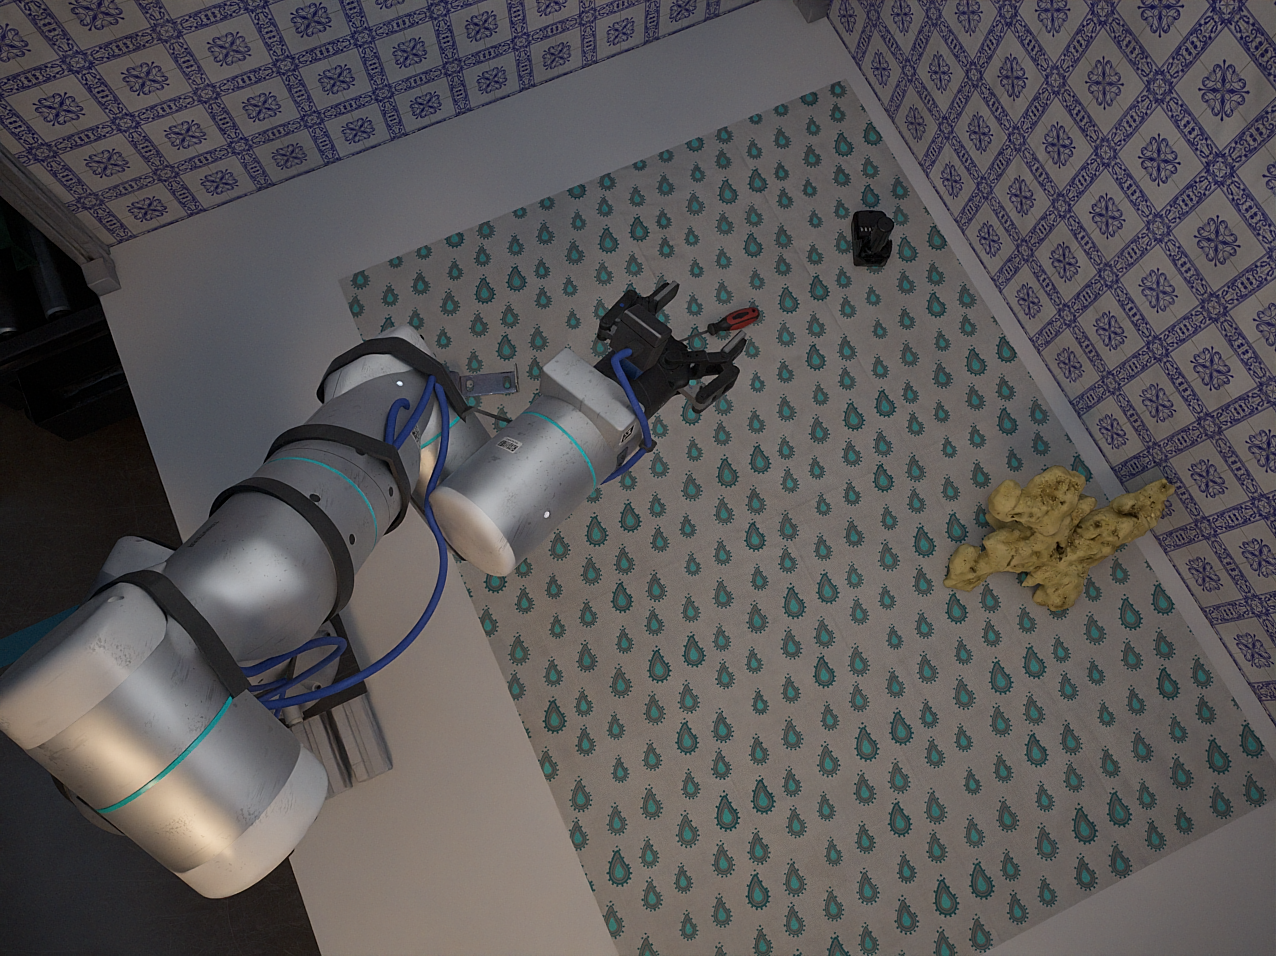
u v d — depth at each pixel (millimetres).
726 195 1502
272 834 538
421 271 1461
